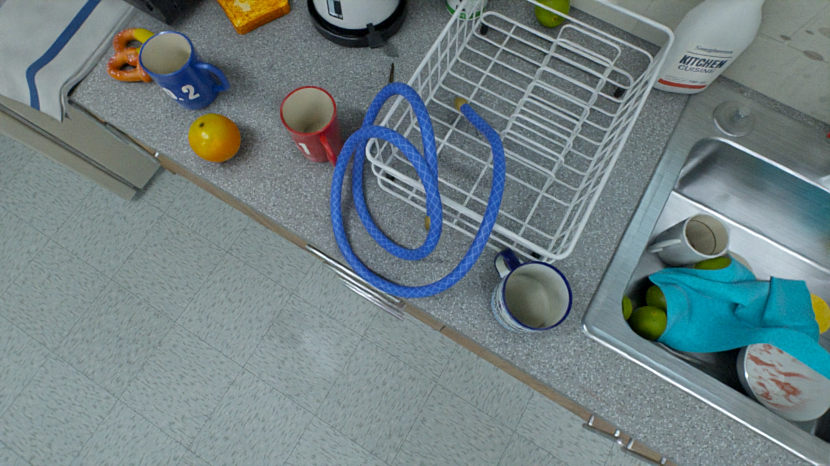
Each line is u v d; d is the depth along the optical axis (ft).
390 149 2.283
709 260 2.493
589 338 2.018
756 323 2.543
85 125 4.219
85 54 2.411
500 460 4.580
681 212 2.778
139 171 5.116
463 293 2.075
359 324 4.967
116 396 4.752
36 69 2.370
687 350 2.502
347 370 4.828
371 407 4.723
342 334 4.936
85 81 2.396
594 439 4.637
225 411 4.711
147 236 5.252
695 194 2.739
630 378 1.970
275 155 2.273
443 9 2.531
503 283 1.789
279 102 2.360
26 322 4.970
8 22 2.452
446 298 2.069
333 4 2.234
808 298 2.603
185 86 2.144
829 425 2.374
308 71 2.415
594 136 2.305
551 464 4.570
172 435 4.644
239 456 4.589
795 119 2.322
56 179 5.456
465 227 2.166
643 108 2.352
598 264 2.115
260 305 5.025
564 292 1.823
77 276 5.117
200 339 4.919
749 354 2.518
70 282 5.097
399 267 2.110
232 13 2.448
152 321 4.974
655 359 1.985
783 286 2.624
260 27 2.495
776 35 2.090
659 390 1.956
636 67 2.423
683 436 1.903
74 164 4.328
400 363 4.849
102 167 4.681
